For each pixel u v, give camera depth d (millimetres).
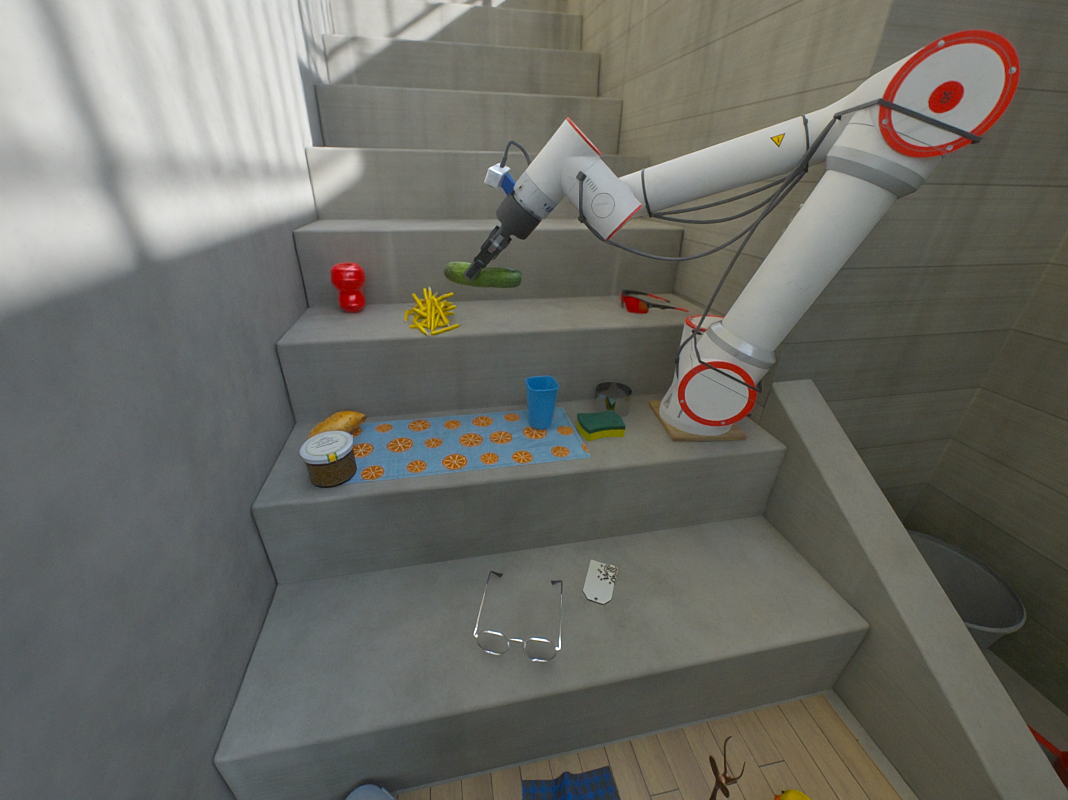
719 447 823
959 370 950
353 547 734
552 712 611
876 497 740
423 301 931
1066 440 853
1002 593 896
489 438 840
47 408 339
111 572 390
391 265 1025
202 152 601
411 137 1350
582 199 672
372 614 692
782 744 681
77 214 381
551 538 815
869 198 517
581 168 662
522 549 814
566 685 597
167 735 447
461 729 586
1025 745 557
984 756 546
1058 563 875
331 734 543
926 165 486
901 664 640
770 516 888
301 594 723
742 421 912
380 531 730
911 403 968
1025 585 929
